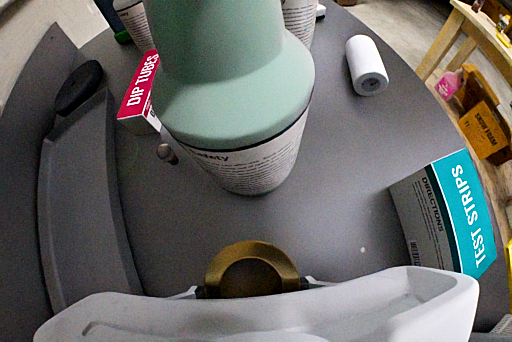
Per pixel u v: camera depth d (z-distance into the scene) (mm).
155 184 200
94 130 228
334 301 78
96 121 233
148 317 66
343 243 171
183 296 111
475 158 856
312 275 164
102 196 195
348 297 79
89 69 248
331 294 86
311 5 156
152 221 188
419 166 187
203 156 99
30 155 183
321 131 206
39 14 164
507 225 682
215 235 180
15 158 148
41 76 211
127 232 185
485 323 108
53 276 158
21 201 149
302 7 153
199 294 122
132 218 190
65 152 223
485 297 123
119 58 285
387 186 184
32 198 173
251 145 87
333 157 196
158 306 79
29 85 178
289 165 151
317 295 87
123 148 217
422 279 70
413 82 225
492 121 645
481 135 768
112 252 175
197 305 84
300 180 191
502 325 79
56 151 227
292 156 138
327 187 188
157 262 175
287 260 122
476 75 796
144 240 182
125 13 174
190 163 204
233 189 162
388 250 165
